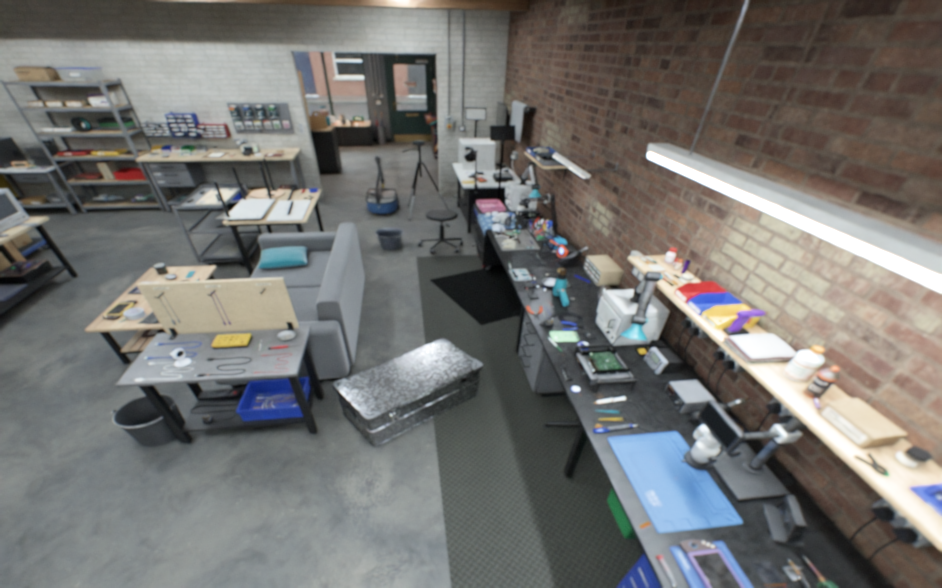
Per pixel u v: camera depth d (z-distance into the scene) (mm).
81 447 2565
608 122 3031
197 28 5074
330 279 2963
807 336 1620
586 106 3364
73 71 5216
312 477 2415
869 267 1380
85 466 2452
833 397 1472
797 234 1628
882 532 1406
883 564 1410
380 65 9430
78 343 3432
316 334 2692
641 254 2725
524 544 2110
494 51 5586
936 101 1176
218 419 2560
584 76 3360
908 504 1129
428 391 2593
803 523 1405
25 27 4889
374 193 5858
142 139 5808
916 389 1277
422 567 2010
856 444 1293
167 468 2450
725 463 1729
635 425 1916
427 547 2090
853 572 1401
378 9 5151
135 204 5995
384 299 4096
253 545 2085
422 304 4028
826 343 1548
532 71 4630
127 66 5245
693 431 1905
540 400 2966
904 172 1265
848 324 1462
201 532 2135
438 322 3773
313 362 2729
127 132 5372
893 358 1331
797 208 1076
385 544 2099
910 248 840
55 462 2472
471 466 2494
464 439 2663
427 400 2660
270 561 2022
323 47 5343
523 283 3059
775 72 1668
